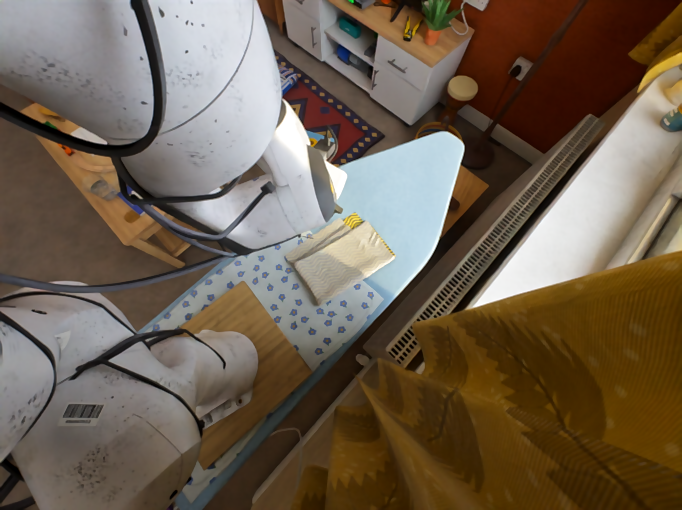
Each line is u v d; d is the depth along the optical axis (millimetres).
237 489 1221
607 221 690
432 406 258
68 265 1559
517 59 1474
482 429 170
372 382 1040
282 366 571
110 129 111
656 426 155
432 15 1397
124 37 81
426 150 783
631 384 169
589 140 970
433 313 755
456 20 1560
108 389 221
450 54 1524
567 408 215
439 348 488
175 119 113
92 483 190
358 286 645
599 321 172
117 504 191
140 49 86
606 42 1221
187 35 92
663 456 147
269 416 553
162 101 92
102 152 107
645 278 137
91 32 77
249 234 349
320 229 695
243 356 523
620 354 170
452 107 1768
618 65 1243
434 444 256
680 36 747
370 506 223
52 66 81
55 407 204
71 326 204
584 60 1312
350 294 639
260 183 344
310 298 635
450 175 755
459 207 1412
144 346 280
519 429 133
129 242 1154
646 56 866
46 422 200
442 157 775
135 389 232
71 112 102
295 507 371
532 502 132
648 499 77
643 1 1074
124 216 1183
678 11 786
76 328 211
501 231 849
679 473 69
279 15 2018
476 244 831
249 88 127
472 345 357
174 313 619
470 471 192
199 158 143
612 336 169
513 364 283
